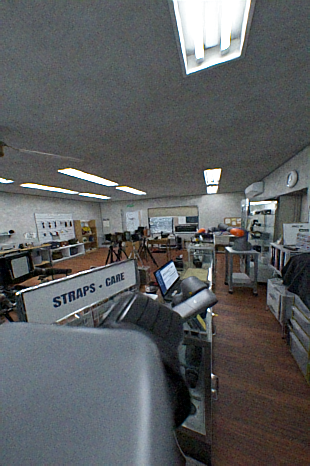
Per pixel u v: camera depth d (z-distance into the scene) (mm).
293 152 1961
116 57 731
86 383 94
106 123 1234
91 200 6193
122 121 1215
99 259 4975
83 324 529
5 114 1091
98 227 6938
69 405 83
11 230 3837
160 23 608
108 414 79
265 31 647
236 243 2513
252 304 2212
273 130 1424
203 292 565
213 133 1440
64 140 1474
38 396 88
